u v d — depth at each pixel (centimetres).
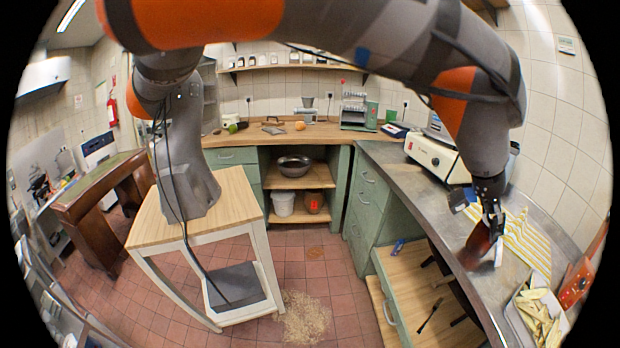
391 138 115.1
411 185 55.8
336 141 107.5
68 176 60.7
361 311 83.5
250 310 71.7
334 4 7.3
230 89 140.7
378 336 66.6
